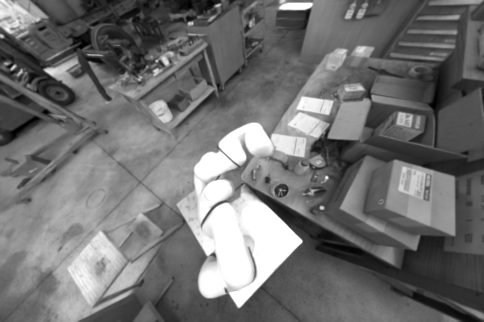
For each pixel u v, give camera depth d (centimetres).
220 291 34.9
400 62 103.0
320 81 108.0
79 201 197.0
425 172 43.1
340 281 111.8
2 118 286.7
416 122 61.2
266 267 72.1
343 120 69.8
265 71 274.3
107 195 193.6
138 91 150.1
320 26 214.6
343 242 78.0
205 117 238.2
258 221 83.4
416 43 151.8
